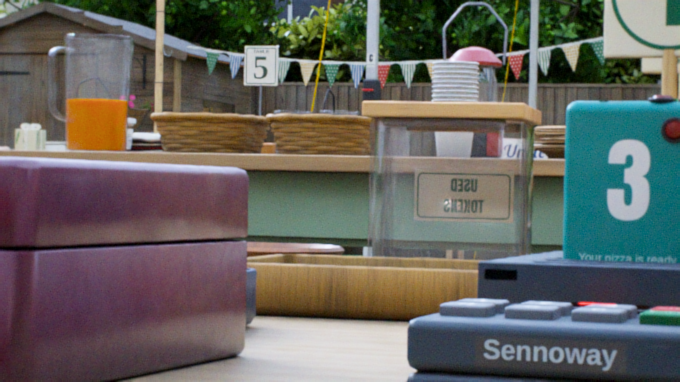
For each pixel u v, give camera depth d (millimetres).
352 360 751
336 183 3053
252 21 20029
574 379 580
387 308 977
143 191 663
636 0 934
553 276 681
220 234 730
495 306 617
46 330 597
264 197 3090
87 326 624
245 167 3050
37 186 590
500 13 17746
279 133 3102
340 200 3050
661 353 567
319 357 761
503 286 687
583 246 732
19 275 587
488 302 627
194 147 3135
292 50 22654
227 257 737
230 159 3058
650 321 587
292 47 22521
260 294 995
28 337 588
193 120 3121
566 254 735
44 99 14943
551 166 2900
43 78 14947
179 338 695
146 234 666
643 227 724
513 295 686
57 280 603
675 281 666
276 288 993
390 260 1125
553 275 681
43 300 595
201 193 711
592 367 574
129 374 657
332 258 1135
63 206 606
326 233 3057
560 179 2943
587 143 731
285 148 3098
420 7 18384
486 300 635
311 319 981
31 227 588
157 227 674
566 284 679
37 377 592
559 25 18003
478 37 18195
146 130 14683
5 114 15047
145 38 14596
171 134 3150
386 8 18215
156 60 9953
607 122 729
